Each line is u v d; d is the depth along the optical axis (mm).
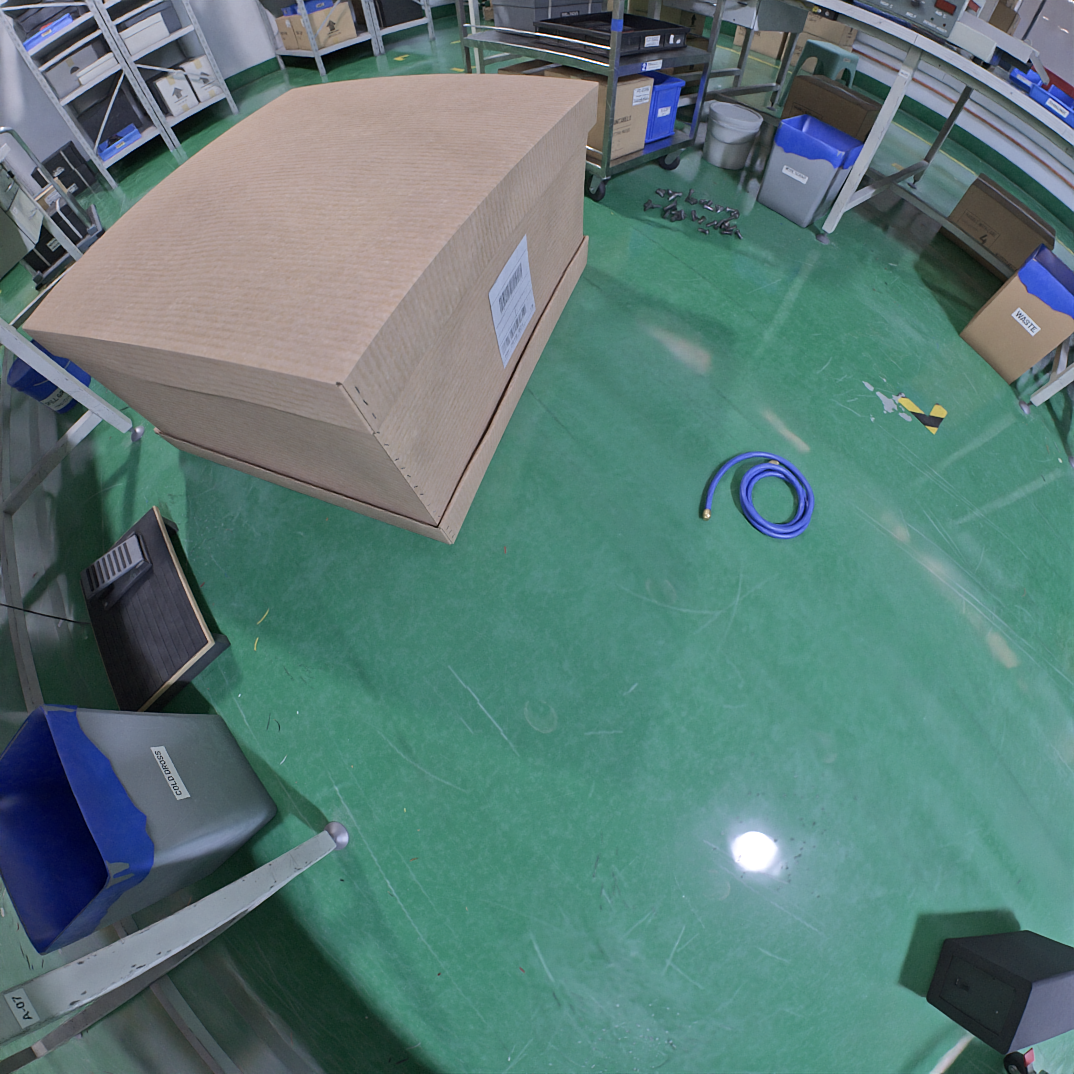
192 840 488
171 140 2069
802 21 927
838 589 878
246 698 802
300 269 478
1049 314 860
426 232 493
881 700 794
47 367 697
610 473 974
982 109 1743
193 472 991
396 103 703
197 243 534
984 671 802
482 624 860
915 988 563
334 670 827
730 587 883
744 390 1060
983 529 927
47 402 1017
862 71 2221
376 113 682
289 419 590
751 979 613
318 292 457
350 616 865
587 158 1218
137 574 791
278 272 479
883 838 695
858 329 1160
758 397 1053
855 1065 509
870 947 614
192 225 561
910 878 659
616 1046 574
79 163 1798
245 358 421
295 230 521
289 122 699
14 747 378
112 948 226
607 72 896
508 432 1013
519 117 630
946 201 1599
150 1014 524
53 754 451
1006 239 1213
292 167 597
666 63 945
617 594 880
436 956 642
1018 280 889
